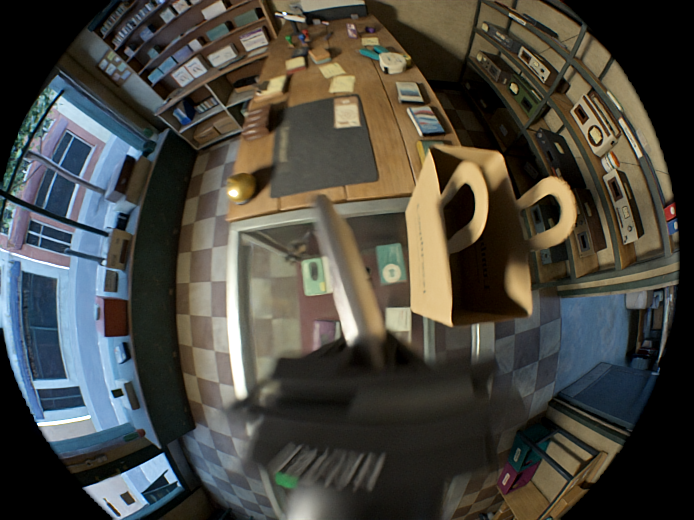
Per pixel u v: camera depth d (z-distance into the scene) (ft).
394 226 2.060
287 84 1.803
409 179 1.344
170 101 3.556
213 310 4.845
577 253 2.075
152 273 4.348
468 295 1.045
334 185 1.419
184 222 5.629
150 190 4.235
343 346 0.333
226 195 5.451
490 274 0.809
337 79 1.682
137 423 2.784
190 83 3.537
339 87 1.645
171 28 1.603
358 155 1.436
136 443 2.439
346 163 1.439
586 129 1.147
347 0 1.724
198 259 5.227
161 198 4.707
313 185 1.448
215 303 4.869
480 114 4.194
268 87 1.773
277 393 0.229
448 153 0.697
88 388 6.335
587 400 1.423
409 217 1.209
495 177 0.694
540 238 0.458
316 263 2.093
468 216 1.023
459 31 2.568
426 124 1.355
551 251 2.887
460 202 1.111
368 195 1.371
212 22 2.076
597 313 2.708
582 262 2.014
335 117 1.549
